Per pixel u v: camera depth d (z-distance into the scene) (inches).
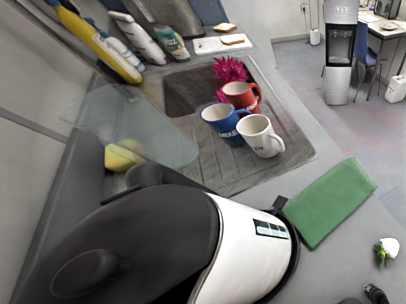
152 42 23.18
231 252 4.92
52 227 9.90
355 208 13.46
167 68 24.48
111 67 19.70
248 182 14.55
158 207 4.49
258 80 24.10
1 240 8.49
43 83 13.81
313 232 12.16
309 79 92.35
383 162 61.48
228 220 5.17
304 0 107.79
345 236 12.51
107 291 3.44
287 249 9.81
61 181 11.35
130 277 3.60
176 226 4.24
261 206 13.48
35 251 8.98
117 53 19.88
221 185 14.51
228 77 25.25
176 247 3.98
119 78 22.04
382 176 57.89
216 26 34.20
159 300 6.23
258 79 24.25
